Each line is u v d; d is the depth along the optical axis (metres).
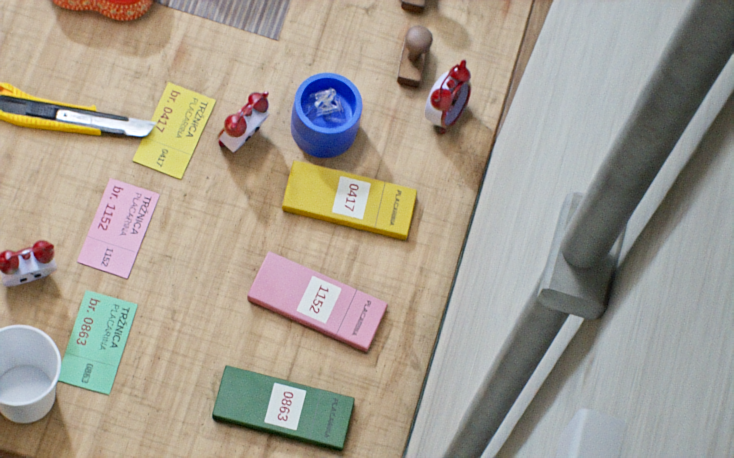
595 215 0.600
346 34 1.917
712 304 0.447
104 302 1.781
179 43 1.895
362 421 1.761
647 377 0.508
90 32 1.890
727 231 0.456
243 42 1.902
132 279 1.794
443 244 1.838
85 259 1.795
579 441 0.519
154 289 1.792
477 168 1.873
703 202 0.505
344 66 1.902
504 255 1.224
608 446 0.519
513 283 1.076
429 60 1.914
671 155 0.593
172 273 1.800
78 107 1.845
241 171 1.847
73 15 1.896
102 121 1.843
